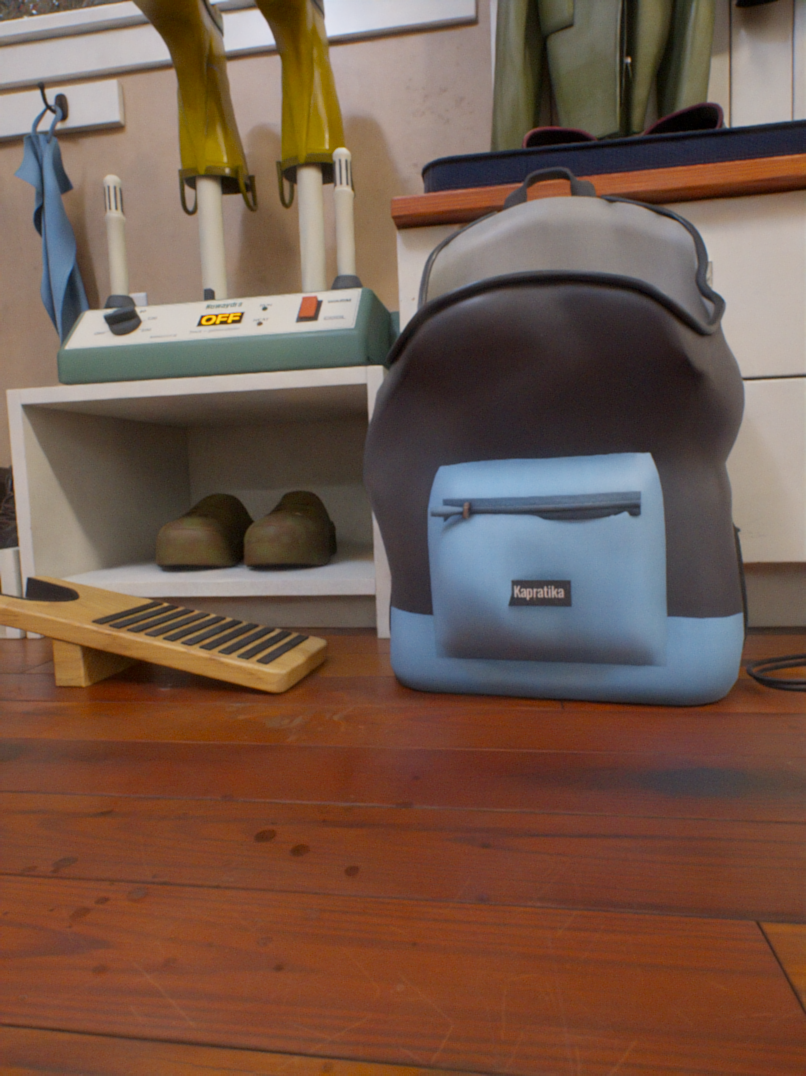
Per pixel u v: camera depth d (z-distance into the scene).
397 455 0.550
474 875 0.314
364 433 1.198
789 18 1.050
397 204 0.704
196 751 0.473
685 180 0.660
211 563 0.902
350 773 0.428
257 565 0.894
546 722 0.503
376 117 1.170
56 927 0.288
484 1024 0.229
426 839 0.347
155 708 0.569
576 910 0.286
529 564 0.500
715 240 0.683
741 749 0.443
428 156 1.163
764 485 0.696
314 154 1.001
